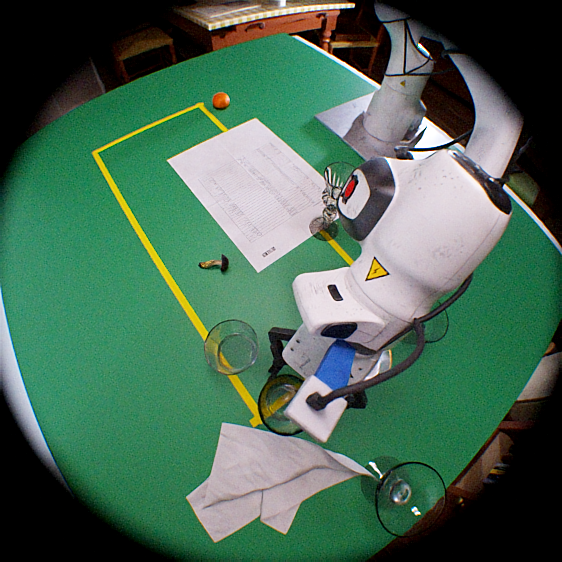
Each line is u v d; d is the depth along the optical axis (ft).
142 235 1.900
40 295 1.686
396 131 2.256
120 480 1.287
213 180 2.125
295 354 1.077
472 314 1.749
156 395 1.483
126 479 1.292
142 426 1.411
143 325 1.642
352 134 2.374
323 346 0.975
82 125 2.409
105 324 1.632
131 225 1.932
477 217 0.543
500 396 1.529
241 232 1.937
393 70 1.860
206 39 3.627
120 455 1.341
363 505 1.291
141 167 2.168
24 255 1.804
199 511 1.250
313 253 1.891
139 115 2.458
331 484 1.331
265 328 1.665
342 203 0.930
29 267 1.767
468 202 0.541
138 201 2.023
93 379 1.495
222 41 3.632
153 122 2.412
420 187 0.629
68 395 1.446
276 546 1.197
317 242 1.928
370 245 0.789
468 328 1.708
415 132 2.401
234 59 2.933
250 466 1.306
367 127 2.382
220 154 2.245
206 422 1.440
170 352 1.584
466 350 1.648
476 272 1.883
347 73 2.887
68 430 1.366
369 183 0.780
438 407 1.505
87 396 1.454
